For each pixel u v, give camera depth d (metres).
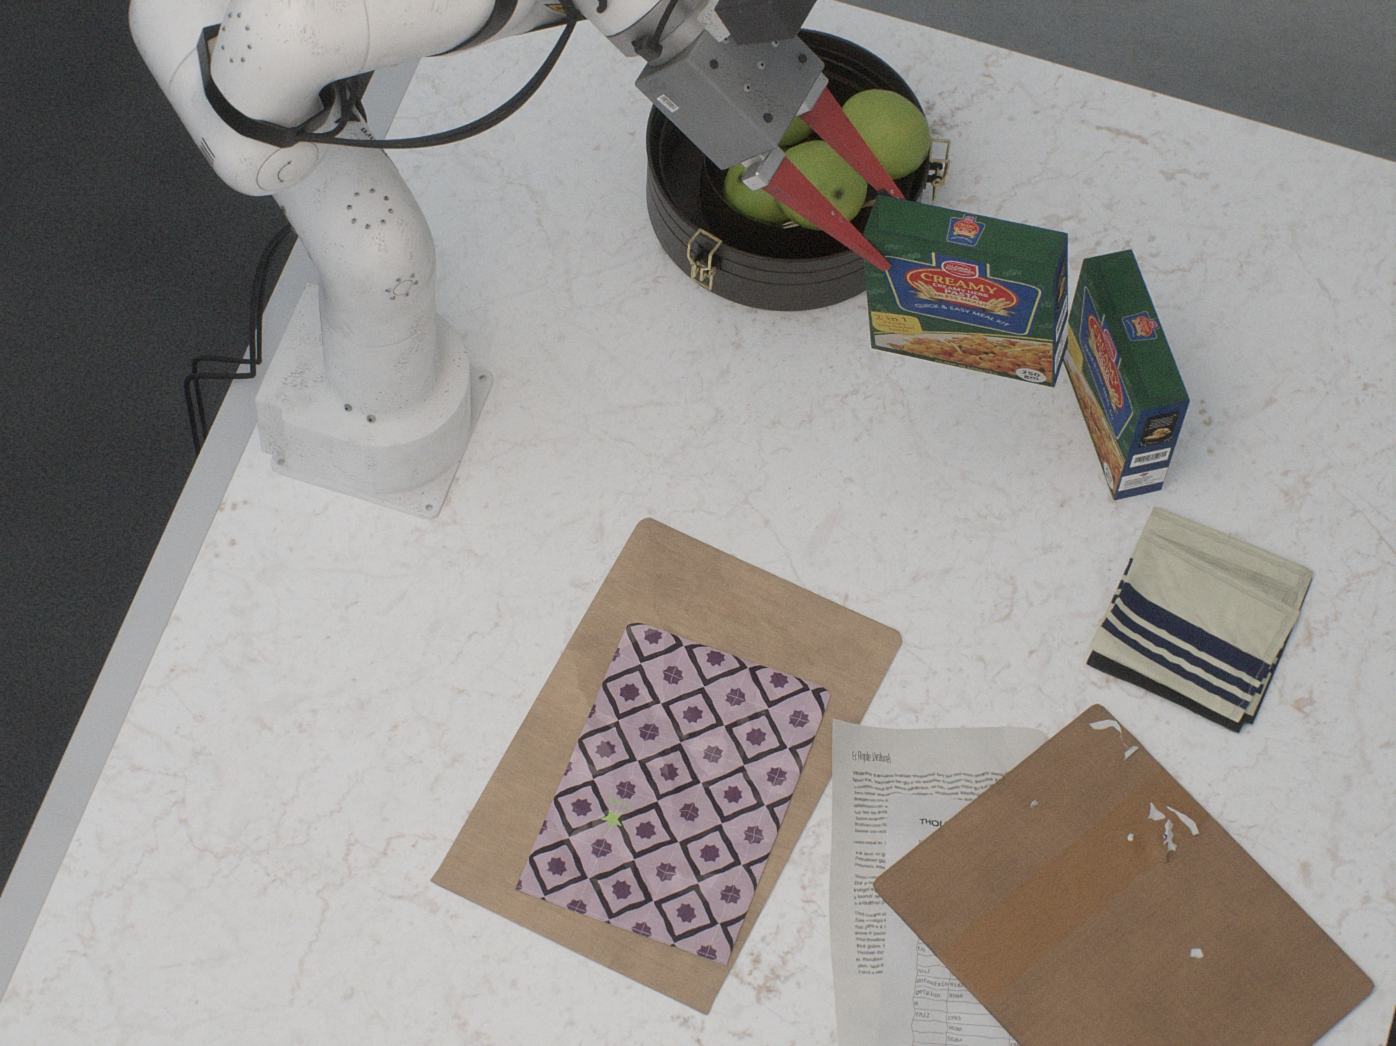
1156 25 3.149
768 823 2.349
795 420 2.507
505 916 2.312
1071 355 2.511
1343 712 2.407
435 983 2.289
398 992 2.285
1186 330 2.555
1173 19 3.133
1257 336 2.555
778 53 2.178
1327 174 2.628
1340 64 3.099
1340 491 2.493
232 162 2.065
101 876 2.317
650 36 2.135
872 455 2.495
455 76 2.646
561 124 2.627
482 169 2.604
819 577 2.445
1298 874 2.346
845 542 2.460
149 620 2.415
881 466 2.491
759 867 2.333
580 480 2.477
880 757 2.377
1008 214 2.600
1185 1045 2.278
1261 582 2.447
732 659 2.409
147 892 2.313
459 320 2.539
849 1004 2.290
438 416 2.412
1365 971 2.313
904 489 2.482
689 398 2.513
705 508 2.469
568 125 2.627
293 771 2.360
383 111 2.631
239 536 2.446
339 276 2.259
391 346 2.326
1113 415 2.437
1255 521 2.479
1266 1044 2.281
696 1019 2.282
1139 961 2.306
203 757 2.363
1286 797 2.374
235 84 2.026
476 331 2.535
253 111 2.033
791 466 2.488
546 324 2.540
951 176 2.615
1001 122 2.641
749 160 2.188
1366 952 2.320
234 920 2.305
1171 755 2.387
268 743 2.369
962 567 2.453
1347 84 3.119
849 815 2.351
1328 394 2.532
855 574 2.447
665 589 2.435
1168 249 2.590
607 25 2.141
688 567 2.444
